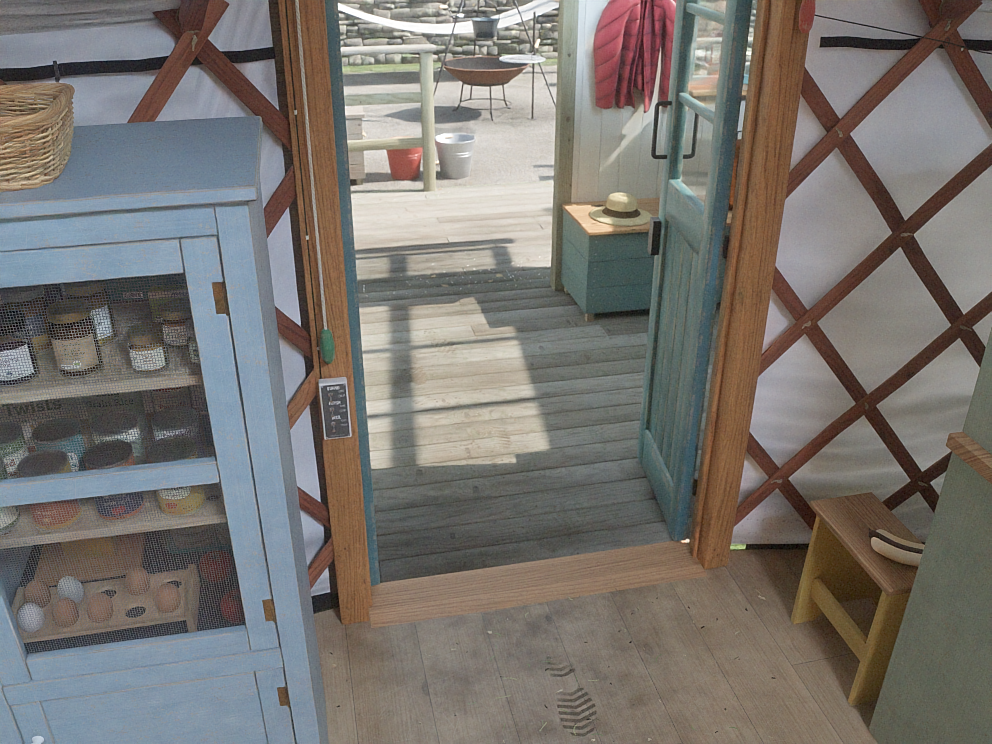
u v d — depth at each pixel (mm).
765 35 2011
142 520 1391
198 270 1214
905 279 2324
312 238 1946
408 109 8571
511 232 5380
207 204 1176
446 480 3086
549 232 5382
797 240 2278
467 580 2624
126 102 1732
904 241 2216
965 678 1773
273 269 2011
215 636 1509
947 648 1822
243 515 1410
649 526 2859
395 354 3936
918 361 2367
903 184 2202
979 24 2016
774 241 2203
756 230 2178
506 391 3643
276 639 1541
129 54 1692
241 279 1232
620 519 2892
